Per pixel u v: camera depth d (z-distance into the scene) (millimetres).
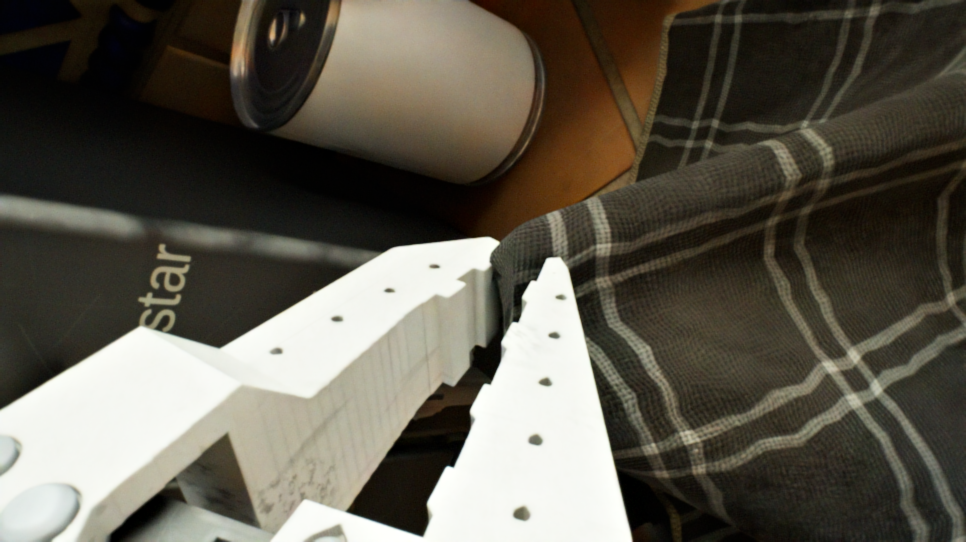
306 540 54
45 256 141
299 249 181
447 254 108
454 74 249
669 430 120
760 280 130
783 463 123
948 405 133
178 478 82
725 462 122
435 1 246
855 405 127
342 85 224
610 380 118
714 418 121
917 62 167
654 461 123
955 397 134
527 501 64
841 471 124
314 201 240
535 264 109
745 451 122
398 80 235
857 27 188
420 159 272
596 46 272
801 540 132
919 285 143
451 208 325
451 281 100
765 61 212
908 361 136
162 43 356
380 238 221
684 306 124
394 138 254
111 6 329
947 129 120
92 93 294
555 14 289
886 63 177
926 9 171
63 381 65
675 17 233
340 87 224
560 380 81
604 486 66
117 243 149
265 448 70
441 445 255
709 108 226
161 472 58
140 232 152
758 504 127
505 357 84
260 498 72
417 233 252
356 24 218
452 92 251
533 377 81
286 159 310
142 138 239
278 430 71
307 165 315
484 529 61
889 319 139
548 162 282
